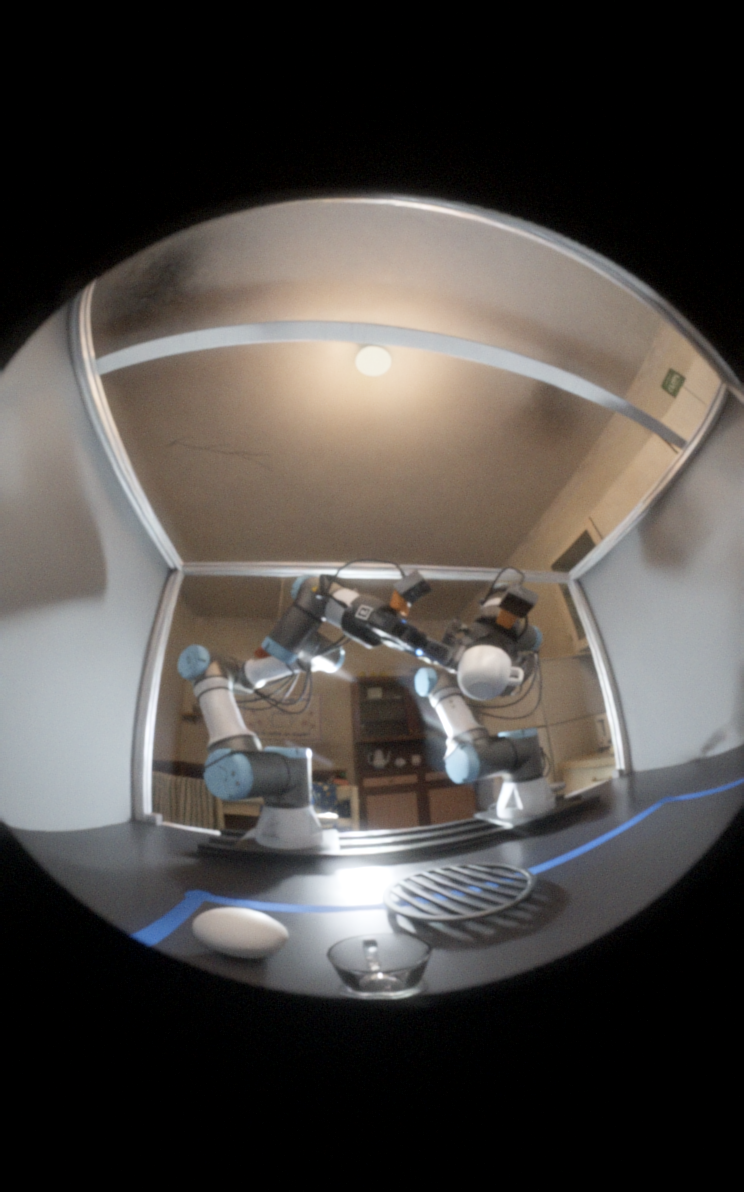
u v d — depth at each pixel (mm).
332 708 3102
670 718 525
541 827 425
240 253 539
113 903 92
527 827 434
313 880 306
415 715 2875
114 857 218
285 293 797
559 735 1250
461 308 881
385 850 407
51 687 320
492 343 1033
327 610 479
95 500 436
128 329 731
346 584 2947
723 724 343
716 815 108
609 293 543
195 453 1527
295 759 512
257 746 455
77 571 408
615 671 765
